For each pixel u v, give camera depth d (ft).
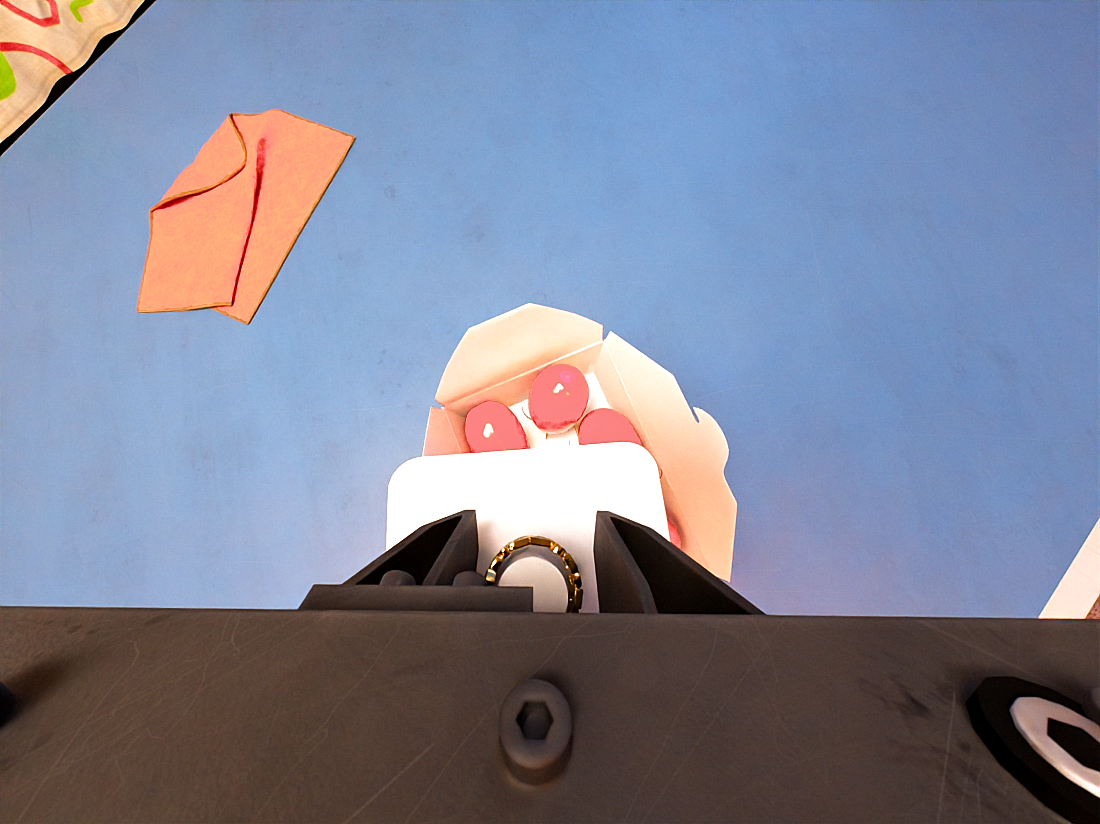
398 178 1.504
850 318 1.254
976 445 1.155
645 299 1.328
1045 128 1.305
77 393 1.466
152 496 1.365
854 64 1.412
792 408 1.221
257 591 1.273
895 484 1.157
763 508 1.178
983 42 1.381
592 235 1.387
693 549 1.028
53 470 1.418
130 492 1.375
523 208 1.431
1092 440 1.130
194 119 1.648
